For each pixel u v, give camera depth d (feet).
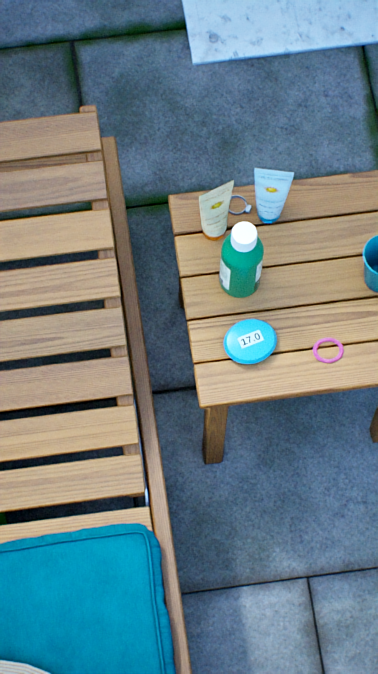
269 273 10.153
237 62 12.218
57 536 9.941
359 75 12.199
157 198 11.833
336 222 10.276
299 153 11.974
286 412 11.306
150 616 9.761
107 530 9.961
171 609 9.905
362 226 10.270
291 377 9.926
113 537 9.917
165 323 11.511
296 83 12.167
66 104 12.077
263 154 11.966
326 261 10.186
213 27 12.266
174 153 11.956
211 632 10.789
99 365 10.127
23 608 9.744
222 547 10.980
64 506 11.058
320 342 9.988
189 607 10.842
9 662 9.599
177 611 9.901
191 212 10.283
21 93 12.102
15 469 10.087
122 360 10.137
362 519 11.061
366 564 10.958
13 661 9.654
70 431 10.105
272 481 11.139
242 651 10.751
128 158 11.937
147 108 12.077
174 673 9.690
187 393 11.341
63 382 10.111
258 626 10.808
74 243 10.141
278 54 12.228
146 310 11.542
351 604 10.867
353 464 11.189
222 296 10.096
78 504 11.064
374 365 9.961
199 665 10.716
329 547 10.993
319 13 12.321
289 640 10.780
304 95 12.135
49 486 10.087
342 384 9.917
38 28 12.289
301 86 12.159
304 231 10.252
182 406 11.309
